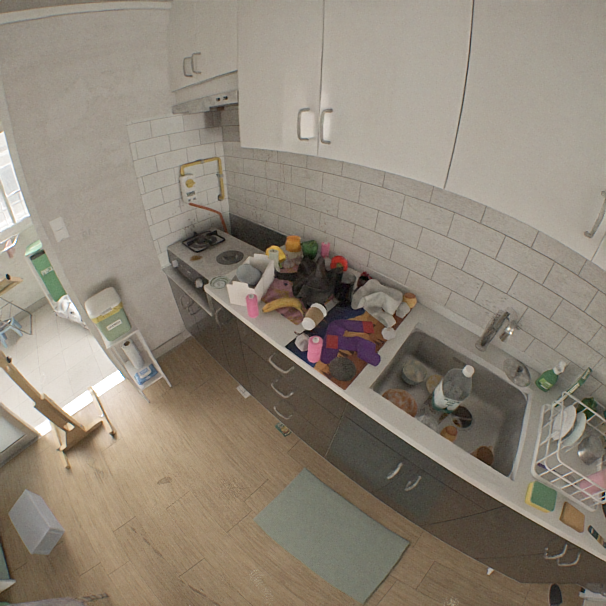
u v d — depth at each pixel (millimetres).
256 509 1125
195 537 972
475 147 410
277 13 464
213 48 678
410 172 549
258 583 819
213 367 1821
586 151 237
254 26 533
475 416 856
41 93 531
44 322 2060
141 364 1582
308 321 892
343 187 1047
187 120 1163
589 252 319
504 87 290
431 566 829
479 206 702
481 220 720
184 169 1327
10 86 399
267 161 1257
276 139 766
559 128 257
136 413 1488
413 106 448
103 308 1075
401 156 541
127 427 1403
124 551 824
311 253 1243
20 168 639
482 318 881
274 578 844
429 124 450
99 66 653
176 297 1686
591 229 297
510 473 528
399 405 906
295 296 1059
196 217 1566
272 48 559
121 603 586
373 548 952
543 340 710
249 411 1576
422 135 477
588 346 565
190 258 1368
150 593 679
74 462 1141
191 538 965
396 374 1025
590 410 489
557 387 698
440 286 961
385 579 815
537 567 440
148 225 1341
